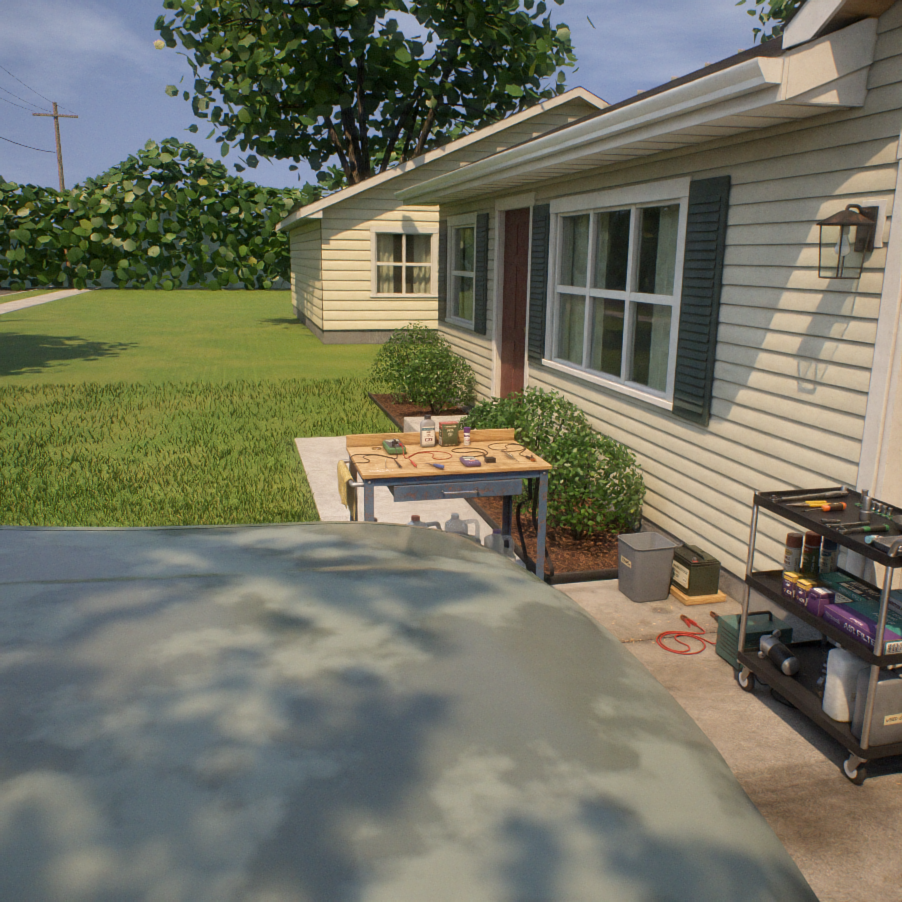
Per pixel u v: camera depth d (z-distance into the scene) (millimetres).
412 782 1076
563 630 1588
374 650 1395
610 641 1604
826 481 3701
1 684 1229
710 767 1230
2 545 1883
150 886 890
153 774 1048
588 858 982
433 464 3737
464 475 3715
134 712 1176
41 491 6104
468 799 1055
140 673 1281
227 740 1124
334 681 1288
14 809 979
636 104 4180
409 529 2247
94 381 11260
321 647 1396
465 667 1361
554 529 5521
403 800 1044
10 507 5751
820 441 3726
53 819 972
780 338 3970
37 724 1135
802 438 3844
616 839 1021
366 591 1648
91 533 2048
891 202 3265
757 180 4087
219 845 952
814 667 3418
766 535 4158
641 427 5391
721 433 4492
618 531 5471
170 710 1186
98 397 10158
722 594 4436
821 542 3758
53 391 10617
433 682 1303
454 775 1095
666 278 5370
